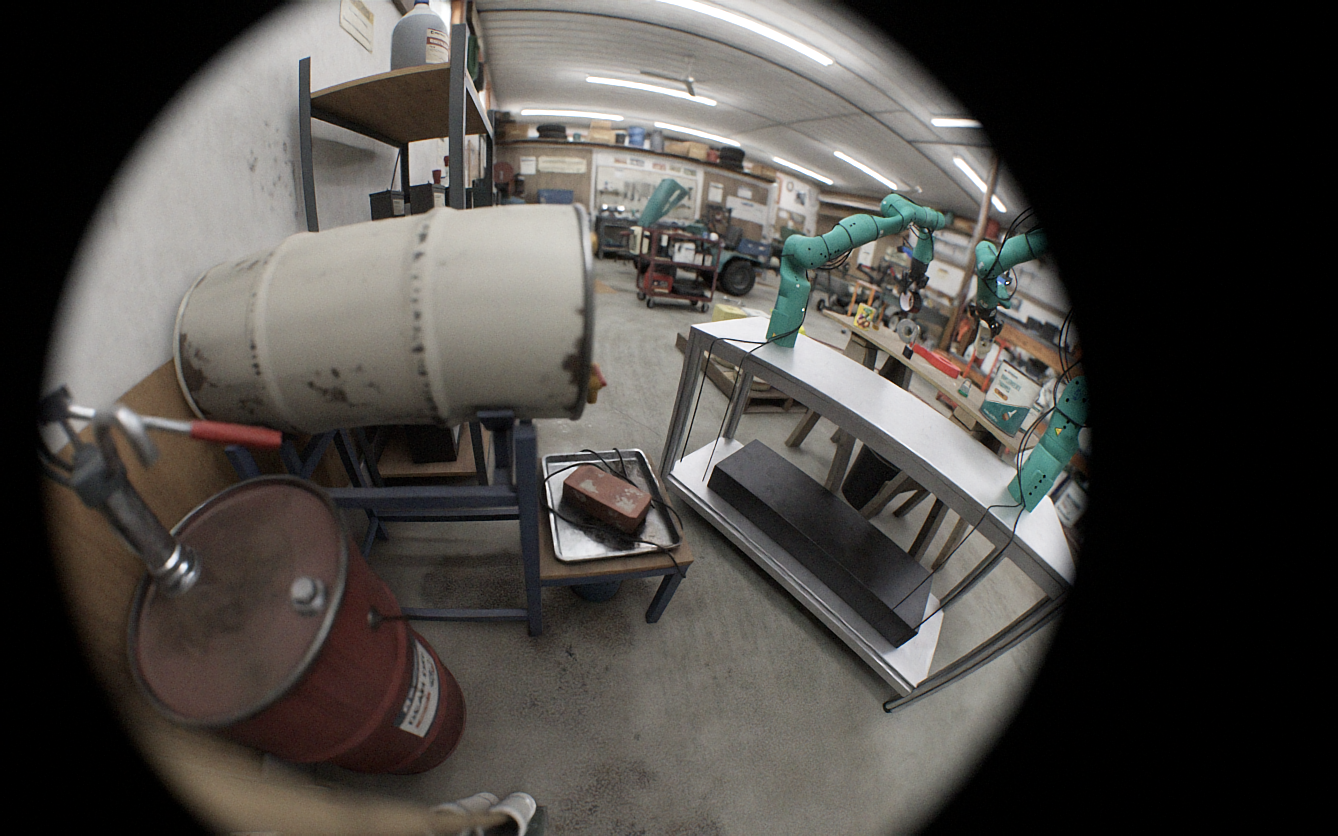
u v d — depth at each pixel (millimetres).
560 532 782
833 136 3685
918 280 795
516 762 611
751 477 1072
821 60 1629
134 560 243
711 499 1132
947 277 4509
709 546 1154
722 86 3303
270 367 370
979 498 376
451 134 586
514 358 418
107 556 195
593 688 778
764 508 987
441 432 1186
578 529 791
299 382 393
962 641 658
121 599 203
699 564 1095
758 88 2999
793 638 846
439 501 542
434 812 95
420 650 517
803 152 5298
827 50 1469
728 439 1412
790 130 4265
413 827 69
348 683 282
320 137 607
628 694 762
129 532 186
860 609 728
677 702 736
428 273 362
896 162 3369
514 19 2014
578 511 834
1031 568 258
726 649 848
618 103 5027
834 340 3510
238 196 404
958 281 4228
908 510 1172
